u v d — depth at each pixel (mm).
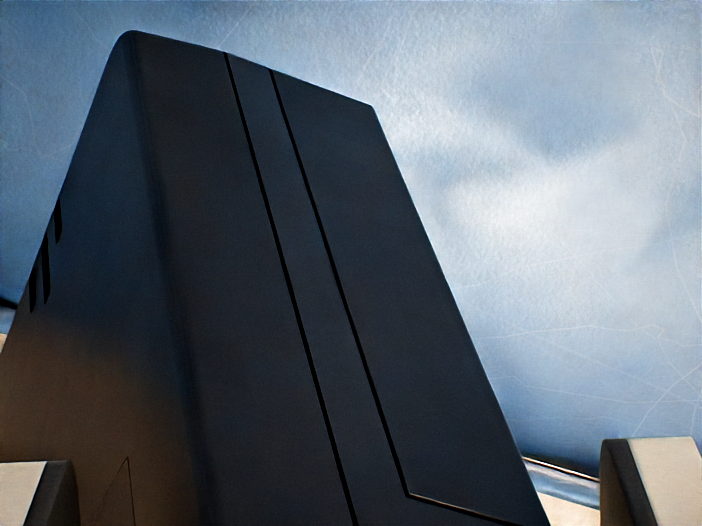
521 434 326
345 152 216
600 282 303
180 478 151
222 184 194
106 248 202
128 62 218
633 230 297
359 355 173
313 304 178
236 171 198
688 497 141
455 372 178
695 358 311
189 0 279
